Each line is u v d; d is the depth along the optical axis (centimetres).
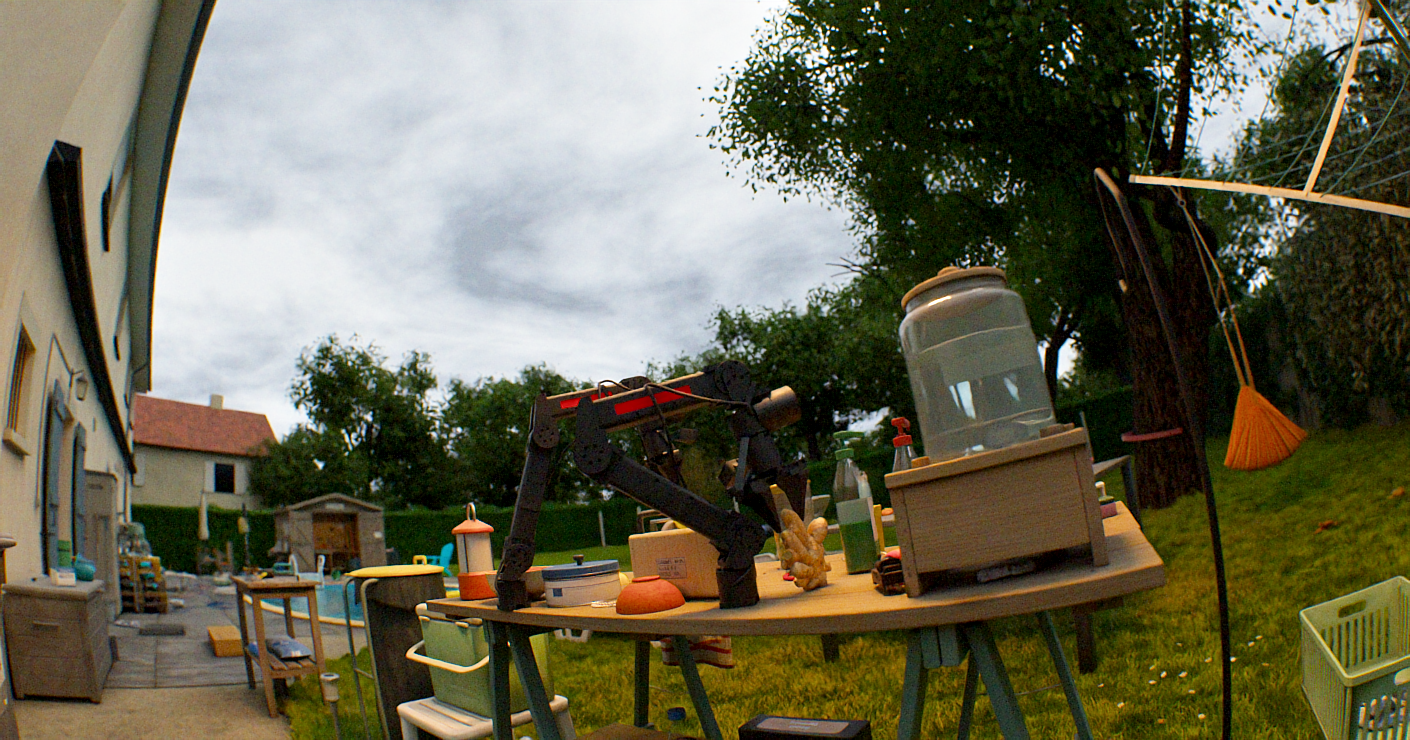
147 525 1054.8
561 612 94.1
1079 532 53.4
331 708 167.8
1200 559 236.8
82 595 150.9
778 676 257.0
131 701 155.3
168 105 395.1
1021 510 57.8
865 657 255.5
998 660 57.9
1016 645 217.0
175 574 690.5
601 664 328.1
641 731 138.1
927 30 368.1
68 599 142.6
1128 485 257.8
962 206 725.1
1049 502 56.0
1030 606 51.0
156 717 148.0
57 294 233.6
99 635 174.0
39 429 211.1
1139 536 58.5
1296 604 129.5
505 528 2161.0
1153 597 210.4
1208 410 1040.6
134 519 1027.4
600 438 82.6
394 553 1487.9
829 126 490.2
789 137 515.3
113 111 269.7
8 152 130.8
